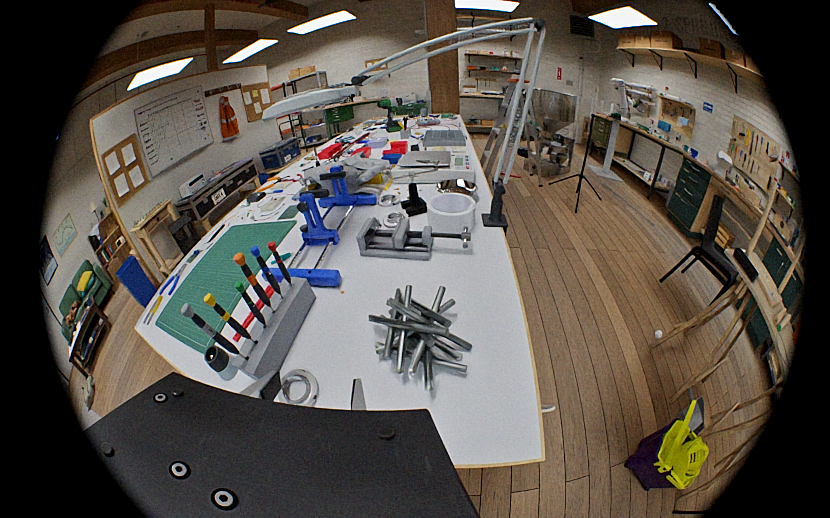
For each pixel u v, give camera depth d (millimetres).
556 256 1485
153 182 1259
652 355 799
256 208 656
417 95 4206
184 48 1399
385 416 77
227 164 2409
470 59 3657
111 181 658
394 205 572
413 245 410
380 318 283
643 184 2670
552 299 1211
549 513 395
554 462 571
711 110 852
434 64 1715
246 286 373
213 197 1850
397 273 388
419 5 2886
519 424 196
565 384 828
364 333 302
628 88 2495
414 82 4115
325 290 365
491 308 322
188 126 1554
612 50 2423
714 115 835
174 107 1230
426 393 236
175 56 1608
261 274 366
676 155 1865
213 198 1852
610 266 1361
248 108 2517
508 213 1940
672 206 1742
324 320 319
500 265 389
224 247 487
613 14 1244
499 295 339
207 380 220
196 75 1341
